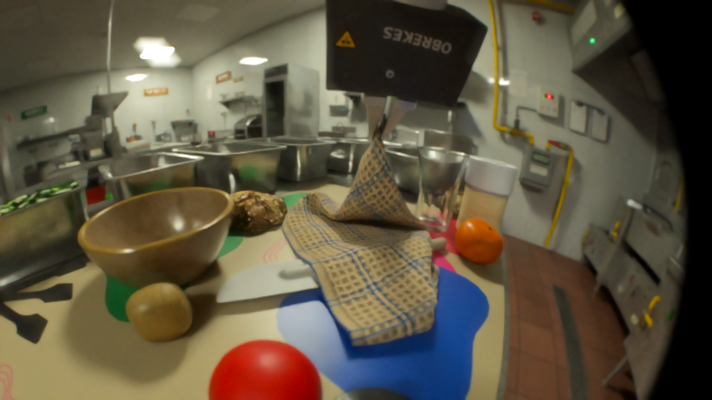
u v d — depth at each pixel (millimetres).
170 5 2117
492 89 1588
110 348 141
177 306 146
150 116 5291
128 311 135
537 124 1339
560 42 732
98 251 149
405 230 315
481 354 124
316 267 219
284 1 2409
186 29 3048
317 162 604
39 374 97
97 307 180
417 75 141
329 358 147
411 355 139
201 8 2385
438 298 190
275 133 3442
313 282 213
